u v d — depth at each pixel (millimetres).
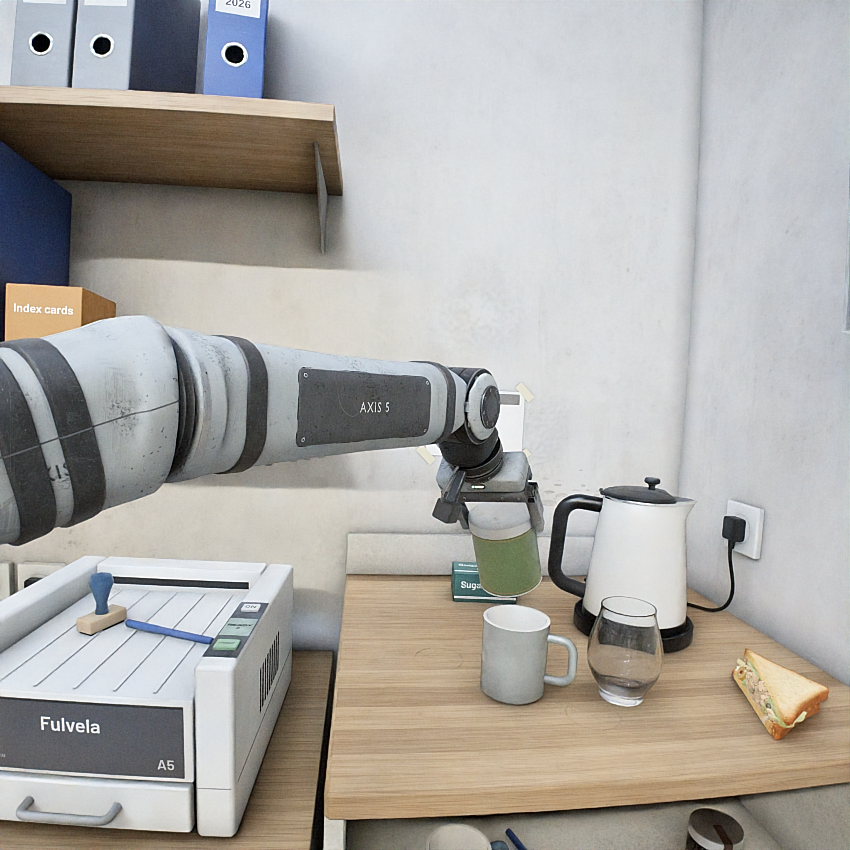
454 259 1062
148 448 275
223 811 590
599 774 515
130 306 1002
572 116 1068
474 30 1036
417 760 527
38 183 850
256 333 1031
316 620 1080
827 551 755
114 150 840
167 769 582
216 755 585
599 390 1112
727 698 657
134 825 581
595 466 1122
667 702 647
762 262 911
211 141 804
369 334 1054
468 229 1061
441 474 703
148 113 718
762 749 555
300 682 955
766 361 897
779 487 856
